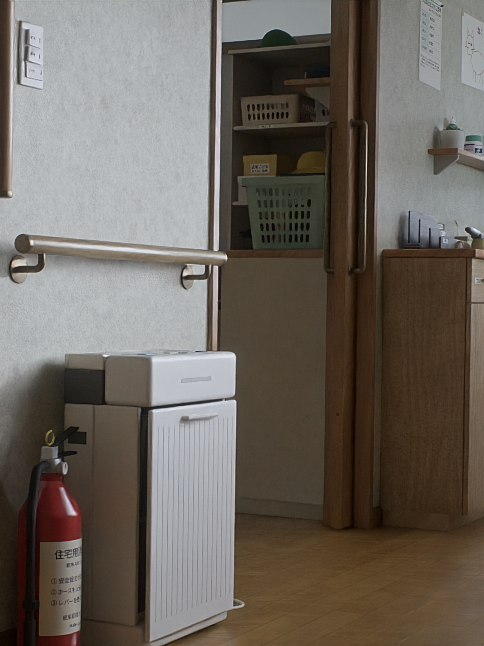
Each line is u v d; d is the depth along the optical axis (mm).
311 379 4295
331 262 4173
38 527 2471
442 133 4576
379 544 3869
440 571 3488
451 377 4104
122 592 2597
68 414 2652
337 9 4159
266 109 6027
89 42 2762
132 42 2906
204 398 2754
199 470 2734
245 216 6209
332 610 3024
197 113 3161
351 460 4138
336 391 4084
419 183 4481
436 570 3500
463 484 4092
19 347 2575
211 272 3221
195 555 2726
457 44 4794
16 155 2555
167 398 2620
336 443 4085
